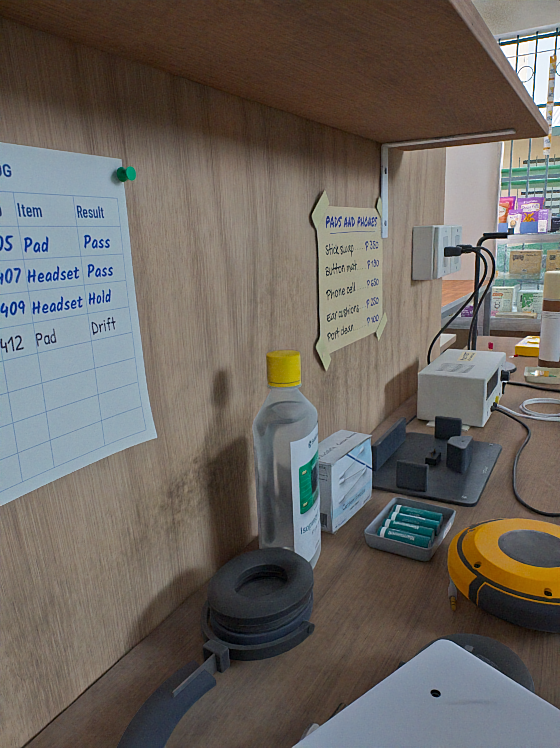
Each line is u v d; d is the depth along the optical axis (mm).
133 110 373
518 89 502
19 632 331
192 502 468
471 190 2853
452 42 352
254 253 518
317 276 637
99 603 386
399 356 933
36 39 307
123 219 369
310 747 160
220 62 374
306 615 416
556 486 641
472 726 165
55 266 326
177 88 408
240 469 530
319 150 614
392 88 463
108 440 373
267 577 455
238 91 452
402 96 493
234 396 510
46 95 315
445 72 421
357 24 314
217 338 479
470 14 325
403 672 185
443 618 434
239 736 339
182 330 437
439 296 1131
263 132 513
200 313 455
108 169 355
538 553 437
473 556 442
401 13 301
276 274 556
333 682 377
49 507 342
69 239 333
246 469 539
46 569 344
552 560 428
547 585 401
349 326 722
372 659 395
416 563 506
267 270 540
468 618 433
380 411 872
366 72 412
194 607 458
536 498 615
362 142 716
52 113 320
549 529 471
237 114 475
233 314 497
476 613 438
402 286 914
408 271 935
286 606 395
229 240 481
